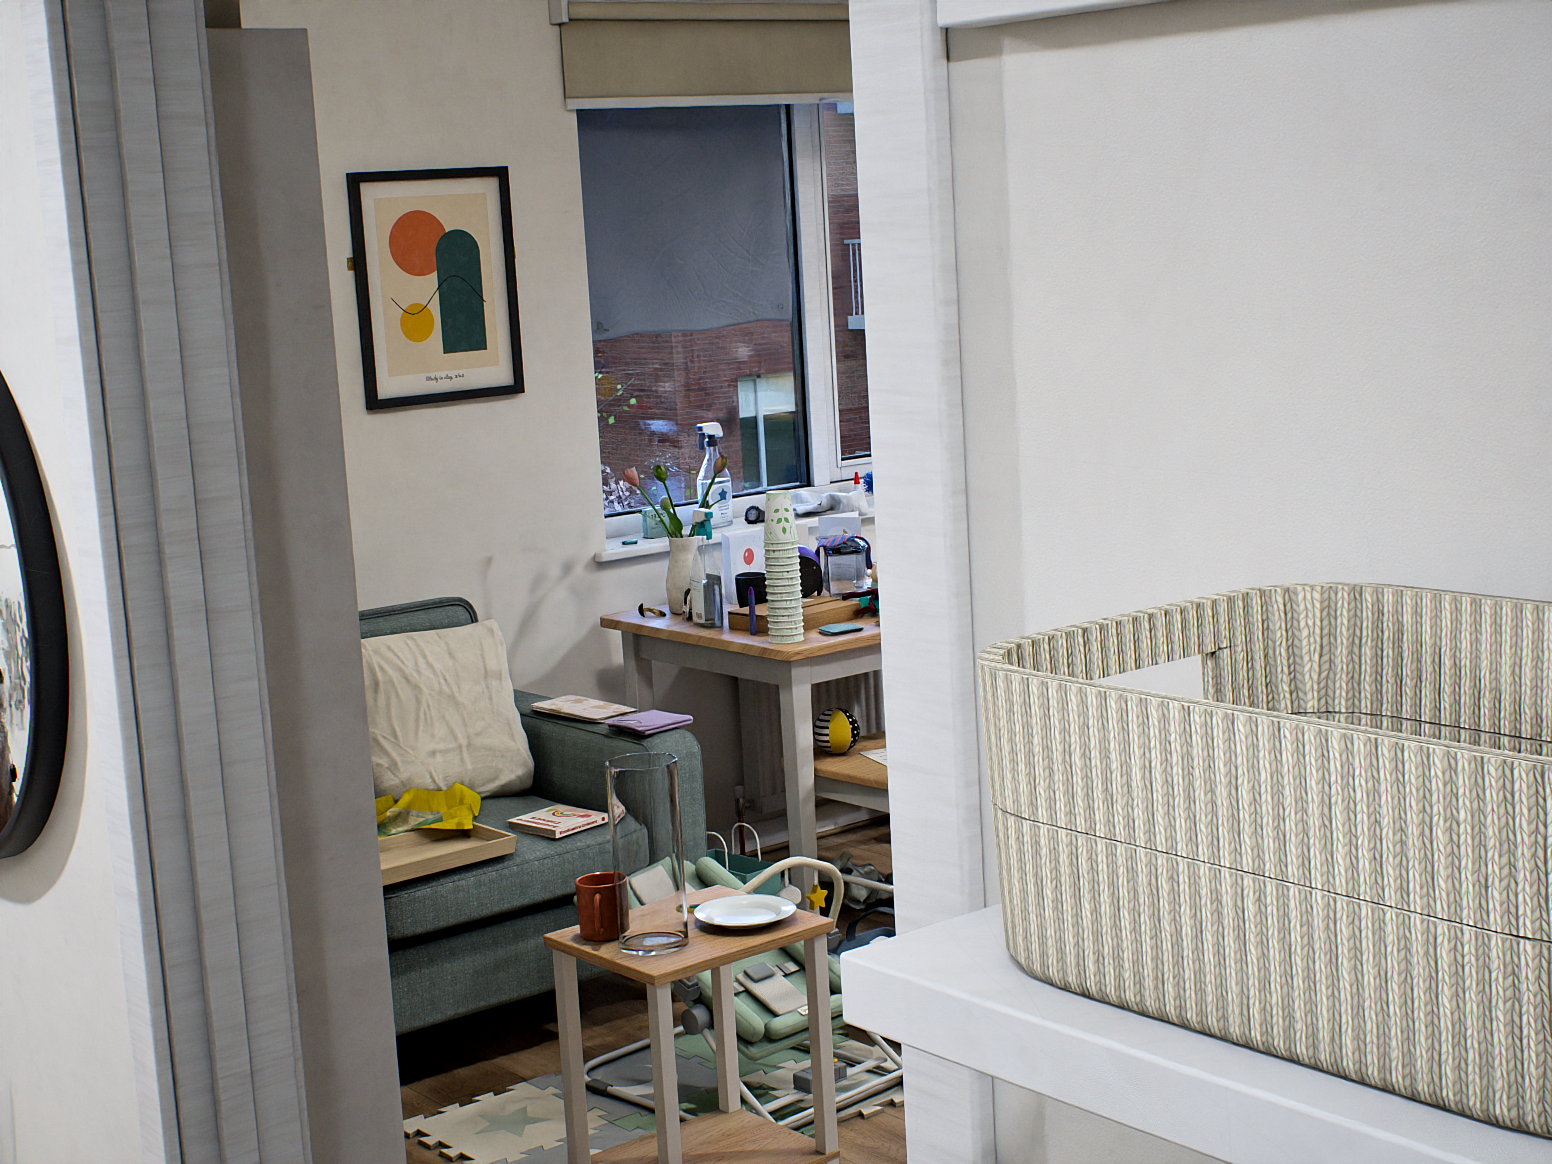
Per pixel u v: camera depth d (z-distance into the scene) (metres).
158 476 1.761
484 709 5.144
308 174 2.301
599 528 5.846
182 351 1.776
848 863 5.782
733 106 6.199
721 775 6.159
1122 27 0.909
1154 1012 0.690
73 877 1.946
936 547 1.017
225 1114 1.845
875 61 1.002
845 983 0.773
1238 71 0.867
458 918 4.636
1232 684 0.826
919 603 1.031
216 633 1.815
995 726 0.724
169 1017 1.825
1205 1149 0.654
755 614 5.334
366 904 2.417
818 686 6.212
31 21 1.717
